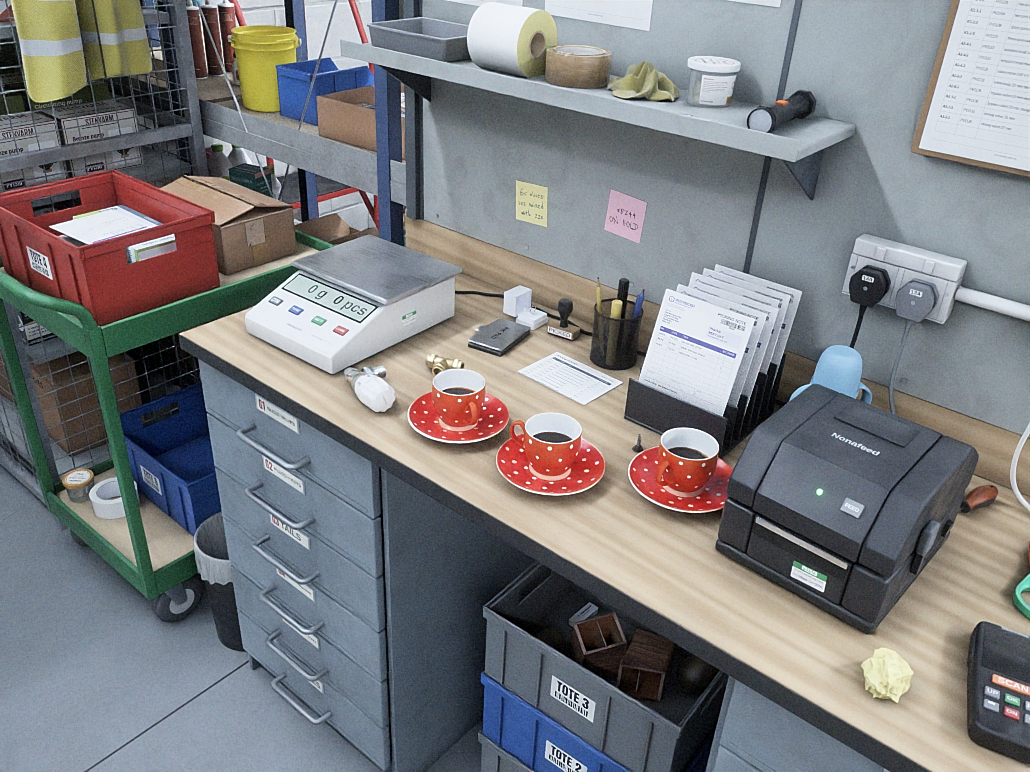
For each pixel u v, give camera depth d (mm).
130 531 1944
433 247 1896
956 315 1239
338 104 2144
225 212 1983
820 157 1273
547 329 1638
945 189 1188
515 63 1378
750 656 984
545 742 1611
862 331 1337
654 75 1299
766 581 1090
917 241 1236
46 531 2447
